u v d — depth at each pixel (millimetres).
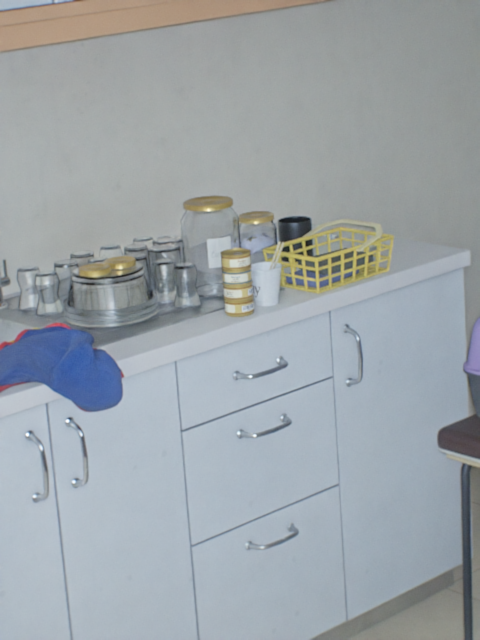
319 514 3732
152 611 3432
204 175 4161
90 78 3873
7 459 3118
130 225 4025
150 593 3420
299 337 3598
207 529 3501
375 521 3867
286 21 4267
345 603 3849
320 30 4354
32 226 3828
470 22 4754
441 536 4043
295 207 4395
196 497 3465
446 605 4109
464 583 3823
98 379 3157
